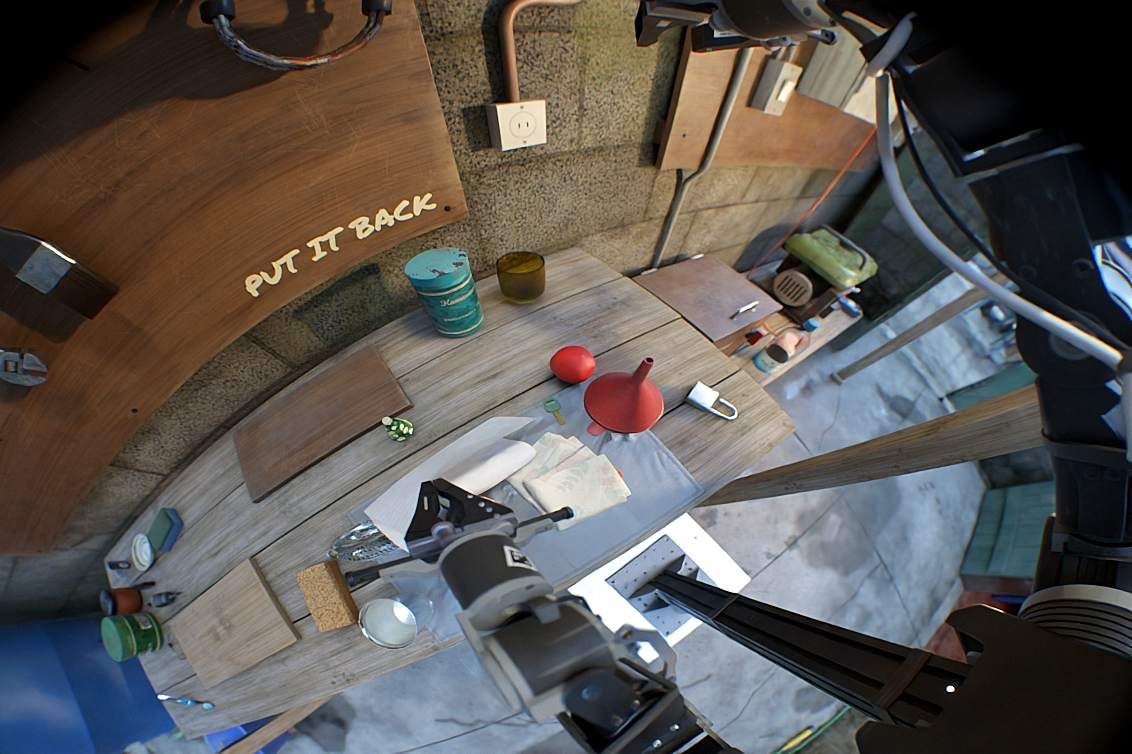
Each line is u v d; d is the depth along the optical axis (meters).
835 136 0.268
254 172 0.149
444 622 0.377
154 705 0.419
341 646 0.374
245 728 0.805
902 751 0.059
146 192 0.096
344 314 0.426
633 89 0.192
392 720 1.030
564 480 0.394
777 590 1.072
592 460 0.394
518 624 0.148
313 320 0.399
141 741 0.334
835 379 1.266
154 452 0.379
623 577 0.691
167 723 0.435
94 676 0.308
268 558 0.411
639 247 0.608
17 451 0.149
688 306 0.629
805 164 0.376
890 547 1.050
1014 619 0.057
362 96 0.123
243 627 0.372
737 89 0.166
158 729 0.399
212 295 0.246
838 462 0.388
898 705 0.094
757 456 0.404
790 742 0.846
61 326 0.126
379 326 0.495
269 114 0.099
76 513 0.305
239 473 0.449
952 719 0.051
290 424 0.447
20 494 0.176
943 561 0.980
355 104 0.129
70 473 0.246
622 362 0.449
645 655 0.650
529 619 0.151
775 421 0.414
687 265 0.666
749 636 0.289
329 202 0.230
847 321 0.900
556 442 0.414
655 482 0.404
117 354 0.207
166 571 0.415
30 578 0.254
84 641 0.350
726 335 0.606
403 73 0.111
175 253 0.171
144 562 0.413
